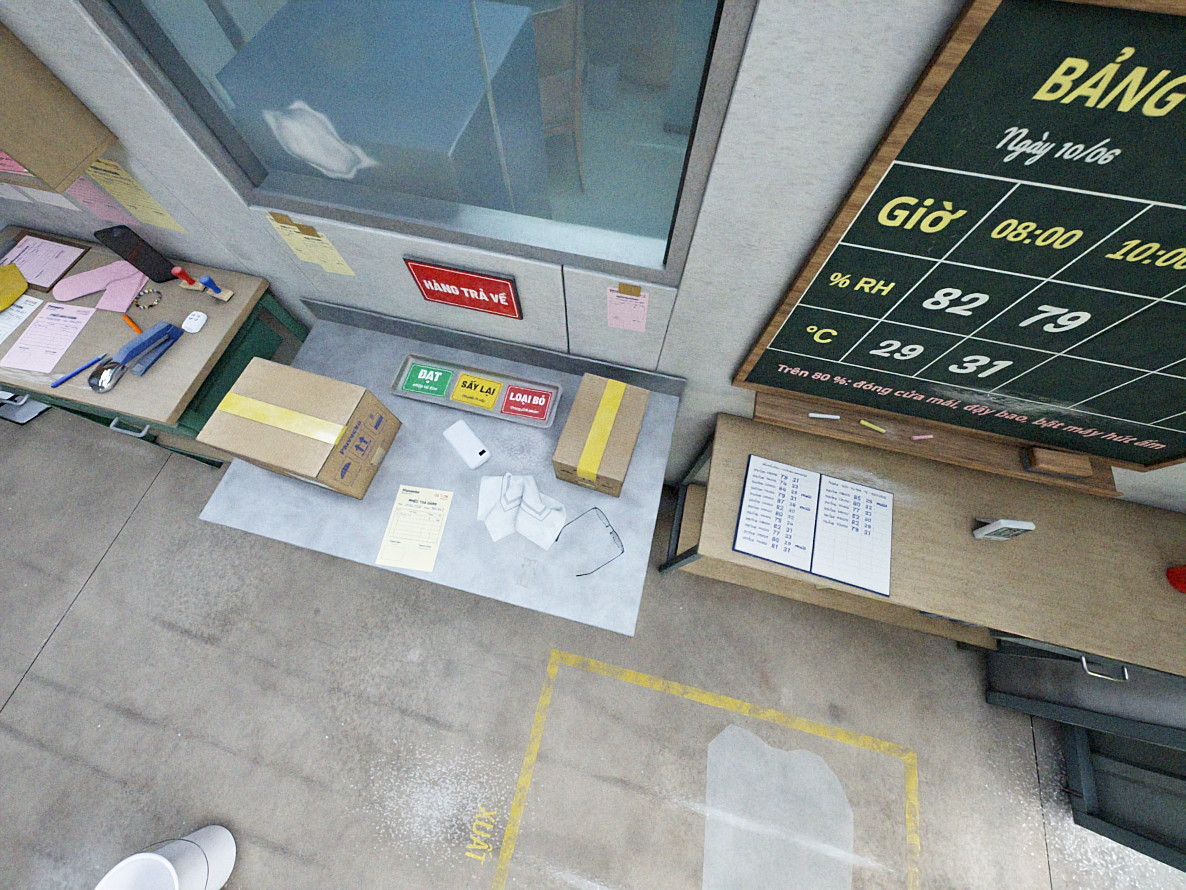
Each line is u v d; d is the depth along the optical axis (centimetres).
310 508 108.7
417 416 118.6
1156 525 112.2
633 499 109.7
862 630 176.0
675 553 171.0
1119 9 38.2
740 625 176.7
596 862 148.0
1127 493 111.9
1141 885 145.8
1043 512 113.5
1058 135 47.3
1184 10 36.9
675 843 150.0
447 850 149.3
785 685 168.5
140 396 103.9
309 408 97.2
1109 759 148.5
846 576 106.4
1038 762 158.9
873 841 150.3
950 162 52.2
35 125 73.1
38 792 155.4
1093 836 150.8
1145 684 122.9
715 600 180.4
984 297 67.9
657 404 120.0
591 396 104.1
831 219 63.3
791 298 76.8
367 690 167.7
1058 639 101.9
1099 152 47.8
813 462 118.8
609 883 145.9
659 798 154.8
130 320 111.4
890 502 113.6
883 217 60.3
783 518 111.7
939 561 108.7
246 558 186.8
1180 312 62.2
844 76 48.2
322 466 92.2
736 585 182.7
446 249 90.3
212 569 185.0
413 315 117.7
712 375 108.9
